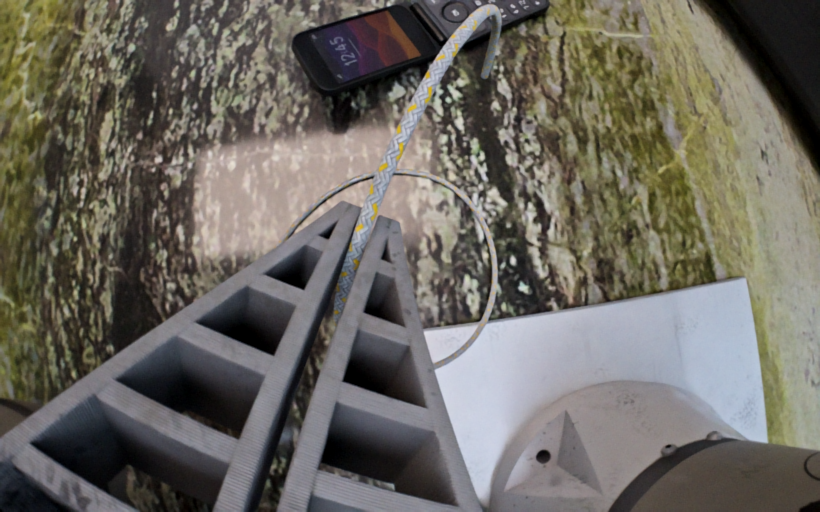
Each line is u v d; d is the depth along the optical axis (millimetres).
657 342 241
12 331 187
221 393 55
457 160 260
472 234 251
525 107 275
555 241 257
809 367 264
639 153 280
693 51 311
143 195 226
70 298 203
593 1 307
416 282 240
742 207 284
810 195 298
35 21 237
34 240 204
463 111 269
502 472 204
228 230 231
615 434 172
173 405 55
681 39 312
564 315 237
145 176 229
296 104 254
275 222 236
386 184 78
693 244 271
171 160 234
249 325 65
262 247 232
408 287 74
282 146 247
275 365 52
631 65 297
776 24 265
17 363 183
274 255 67
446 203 253
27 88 225
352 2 277
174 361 50
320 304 64
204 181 235
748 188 288
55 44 236
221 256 227
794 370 261
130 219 221
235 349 52
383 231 83
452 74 274
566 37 294
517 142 269
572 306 250
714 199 281
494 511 195
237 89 251
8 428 81
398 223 86
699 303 251
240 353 52
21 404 99
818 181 303
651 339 241
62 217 212
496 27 129
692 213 276
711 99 302
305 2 272
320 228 76
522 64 283
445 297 241
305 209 240
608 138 279
